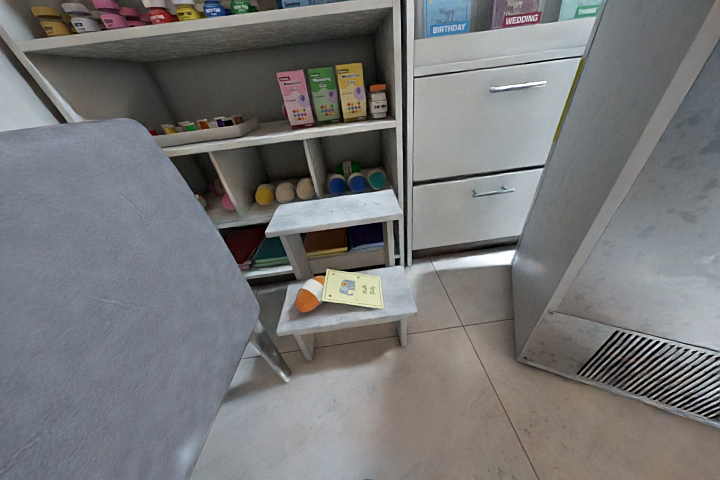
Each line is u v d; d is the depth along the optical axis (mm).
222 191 1004
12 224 183
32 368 185
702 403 480
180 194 344
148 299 280
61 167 216
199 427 340
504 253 1041
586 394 584
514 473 486
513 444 523
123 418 244
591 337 505
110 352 237
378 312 608
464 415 575
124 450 242
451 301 859
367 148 1078
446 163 773
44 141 210
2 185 181
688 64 258
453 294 884
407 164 763
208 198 1017
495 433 541
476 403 593
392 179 878
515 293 803
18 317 180
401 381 653
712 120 272
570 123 572
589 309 472
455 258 1048
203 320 362
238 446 572
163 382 290
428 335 758
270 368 723
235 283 451
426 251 1057
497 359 675
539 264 609
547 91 676
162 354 291
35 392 185
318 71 666
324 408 619
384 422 580
